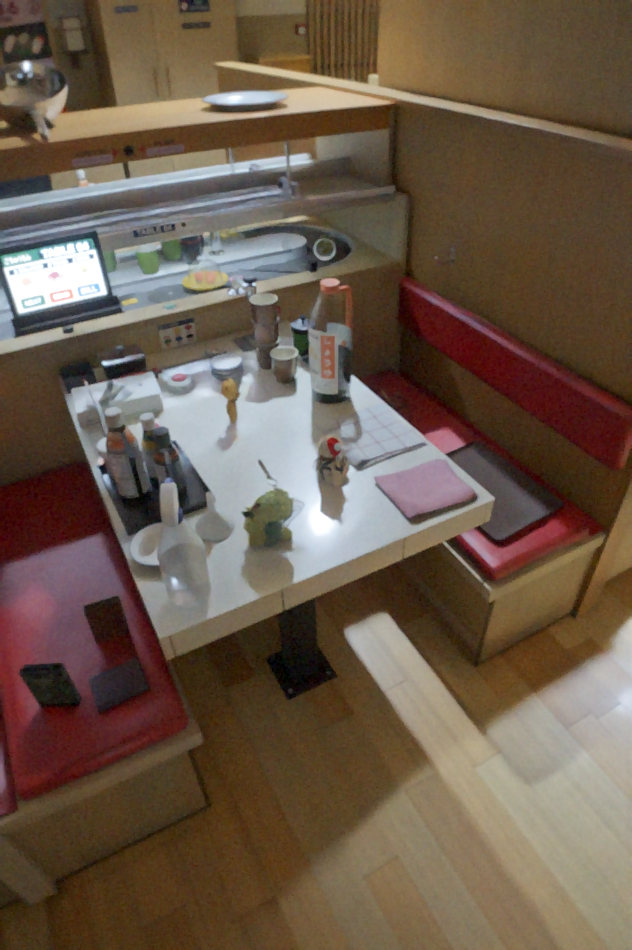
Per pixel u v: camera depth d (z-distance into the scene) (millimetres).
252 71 2604
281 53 4715
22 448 1781
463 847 1386
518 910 1281
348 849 1390
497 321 1782
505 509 1662
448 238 1854
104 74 4373
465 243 1793
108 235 1621
